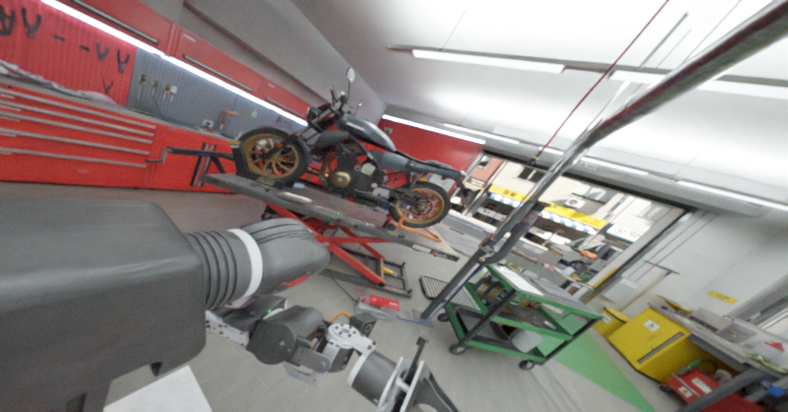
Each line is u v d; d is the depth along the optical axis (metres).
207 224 1.866
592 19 1.260
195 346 0.166
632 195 2.967
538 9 1.321
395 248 3.076
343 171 1.596
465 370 1.344
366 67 3.024
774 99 1.320
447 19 1.659
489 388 1.277
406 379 0.249
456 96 2.863
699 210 2.627
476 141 3.709
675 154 2.283
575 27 1.345
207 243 0.170
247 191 1.394
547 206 1.231
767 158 1.834
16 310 0.077
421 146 4.166
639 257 2.820
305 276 0.242
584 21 1.288
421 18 1.749
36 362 0.092
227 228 1.924
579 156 1.408
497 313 1.265
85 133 1.557
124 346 0.120
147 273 0.106
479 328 1.305
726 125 1.653
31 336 0.085
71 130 1.503
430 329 1.606
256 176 1.597
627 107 0.937
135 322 0.115
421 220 1.900
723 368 1.905
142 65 1.804
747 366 1.561
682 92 0.745
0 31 1.312
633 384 1.912
